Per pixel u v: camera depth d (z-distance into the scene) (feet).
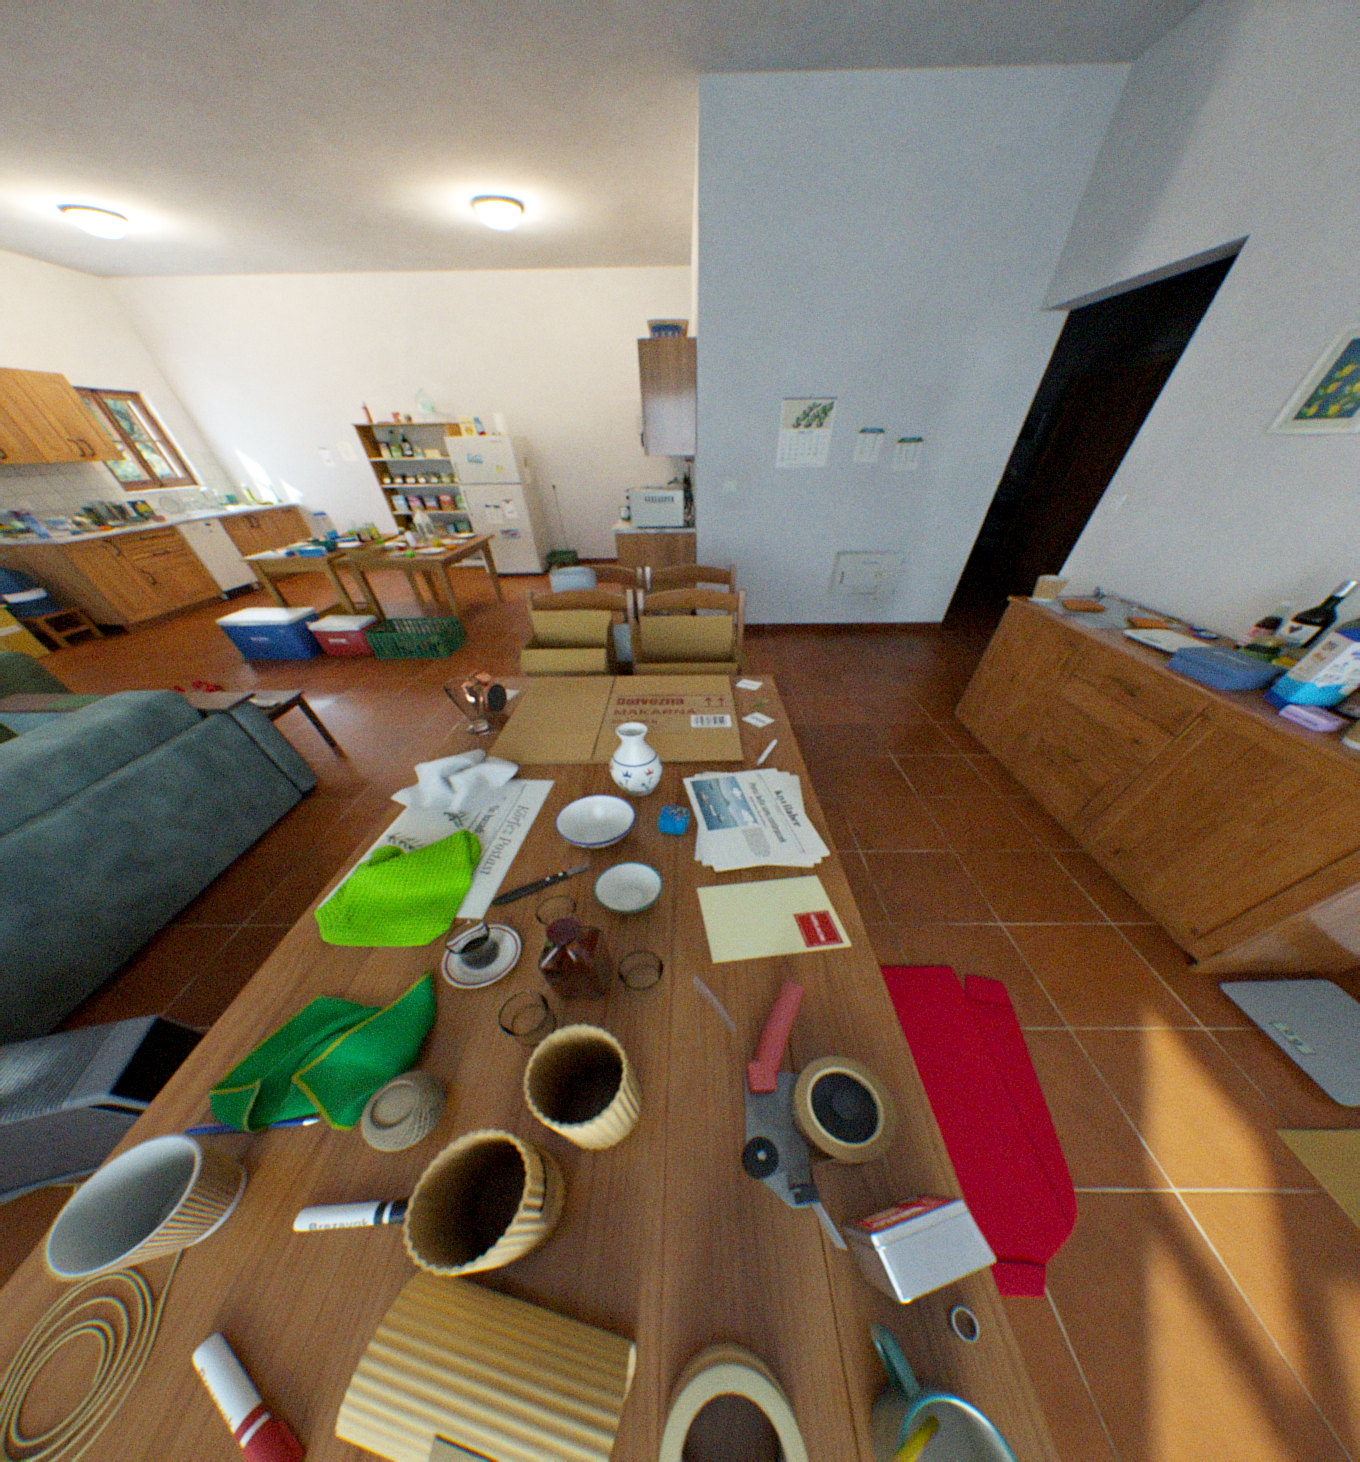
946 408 9.038
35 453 11.457
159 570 13.352
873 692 9.337
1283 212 4.769
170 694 5.130
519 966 2.347
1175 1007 4.144
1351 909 3.506
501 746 4.010
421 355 14.925
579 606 6.702
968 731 8.059
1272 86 4.845
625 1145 1.745
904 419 9.165
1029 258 7.628
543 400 15.730
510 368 15.143
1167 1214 3.047
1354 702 3.694
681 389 9.467
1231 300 5.232
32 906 3.848
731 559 11.119
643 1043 2.040
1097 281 6.922
